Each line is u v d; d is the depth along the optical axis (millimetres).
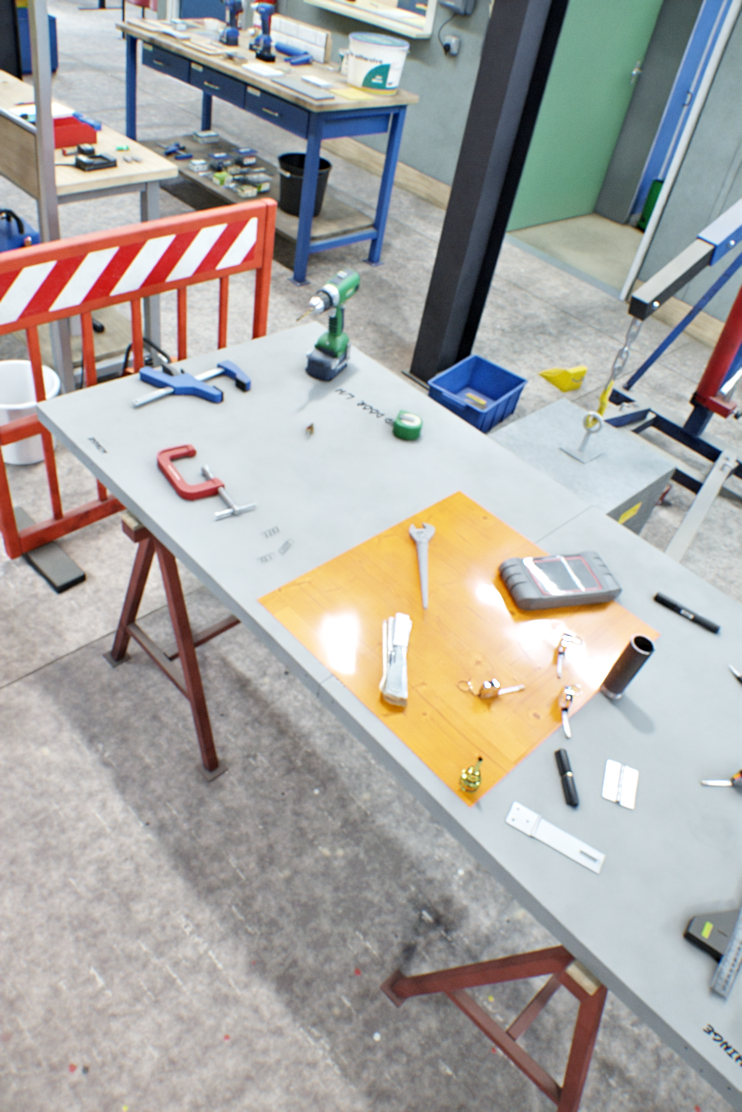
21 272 1906
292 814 2000
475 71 4771
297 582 1499
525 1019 1511
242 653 2345
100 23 8291
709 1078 998
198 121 5993
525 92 2949
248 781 2047
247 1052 1598
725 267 4195
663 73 5032
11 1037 1538
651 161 5421
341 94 3717
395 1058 1632
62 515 2485
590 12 4427
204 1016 1636
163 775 2023
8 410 2592
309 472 1757
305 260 4127
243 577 1489
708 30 4903
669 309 4502
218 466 1721
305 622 1429
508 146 3078
